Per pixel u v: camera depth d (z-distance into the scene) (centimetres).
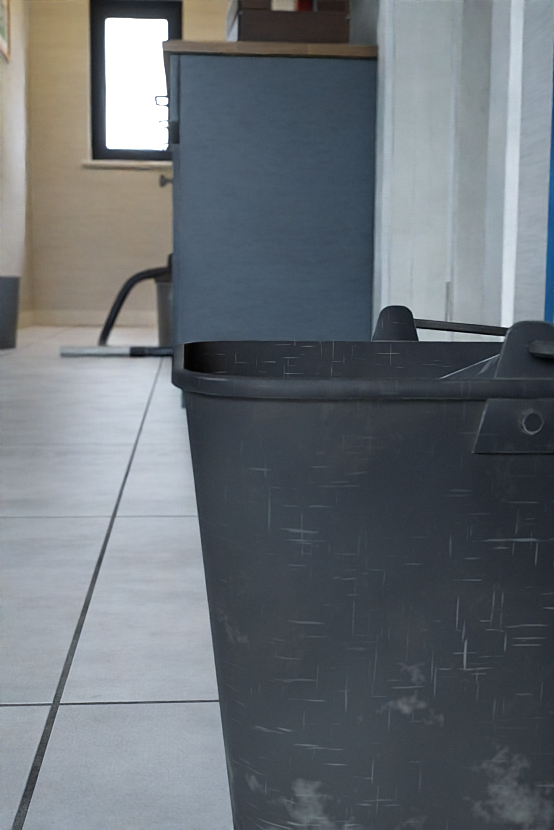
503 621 43.6
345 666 43.5
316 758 44.5
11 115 621.8
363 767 44.5
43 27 697.2
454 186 229.9
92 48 714.5
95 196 711.3
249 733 45.5
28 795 61.1
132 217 714.6
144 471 165.6
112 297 719.2
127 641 87.3
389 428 41.5
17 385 299.3
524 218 140.4
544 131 132.6
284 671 43.7
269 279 245.9
